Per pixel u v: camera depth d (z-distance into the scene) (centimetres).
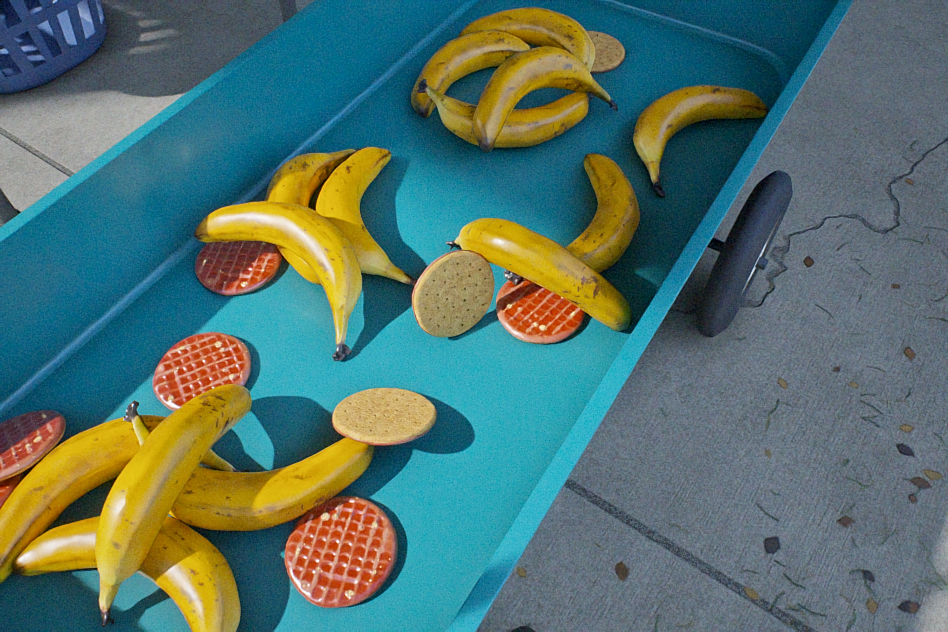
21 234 49.3
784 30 74.3
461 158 67.7
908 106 110.8
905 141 106.1
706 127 69.9
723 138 69.0
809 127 108.1
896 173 102.1
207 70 117.8
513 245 51.9
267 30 124.3
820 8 69.8
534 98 72.8
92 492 48.6
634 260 60.1
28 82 113.1
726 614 67.5
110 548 40.2
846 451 77.1
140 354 55.1
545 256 51.3
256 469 49.4
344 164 63.2
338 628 43.3
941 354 84.2
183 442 42.7
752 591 68.7
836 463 76.3
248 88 61.1
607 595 68.6
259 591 44.7
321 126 69.8
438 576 45.1
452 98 67.5
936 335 85.8
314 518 46.6
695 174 66.1
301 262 57.6
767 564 70.2
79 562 43.9
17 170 104.1
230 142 61.5
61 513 47.7
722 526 72.5
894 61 117.5
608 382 41.4
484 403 52.3
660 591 68.8
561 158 67.5
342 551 45.3
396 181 65.9
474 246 53.9
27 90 115.1
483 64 74.3
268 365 54.4
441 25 80.0
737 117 69.9
